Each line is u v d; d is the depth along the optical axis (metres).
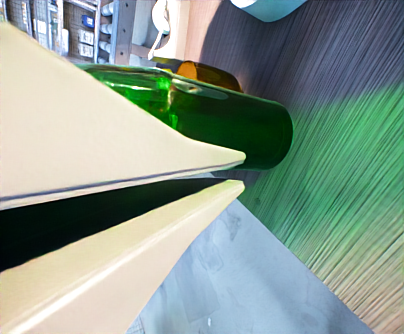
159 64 0.555
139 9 2.753
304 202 0.225
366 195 0.180
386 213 0.169
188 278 1.708
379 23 0.174
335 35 0.200
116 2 1.534
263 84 0.270
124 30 1.627
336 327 0.795
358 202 0.184
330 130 0.203
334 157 0.200
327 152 0.205
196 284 1.607
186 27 0.428
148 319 2.502
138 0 2.785
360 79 0.184
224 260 1.330
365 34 0.181
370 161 0.177
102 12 2.222
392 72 0.167
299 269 0.912
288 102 0.240
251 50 0.287
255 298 1.119
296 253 0.232
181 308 1.811
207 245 1.484
